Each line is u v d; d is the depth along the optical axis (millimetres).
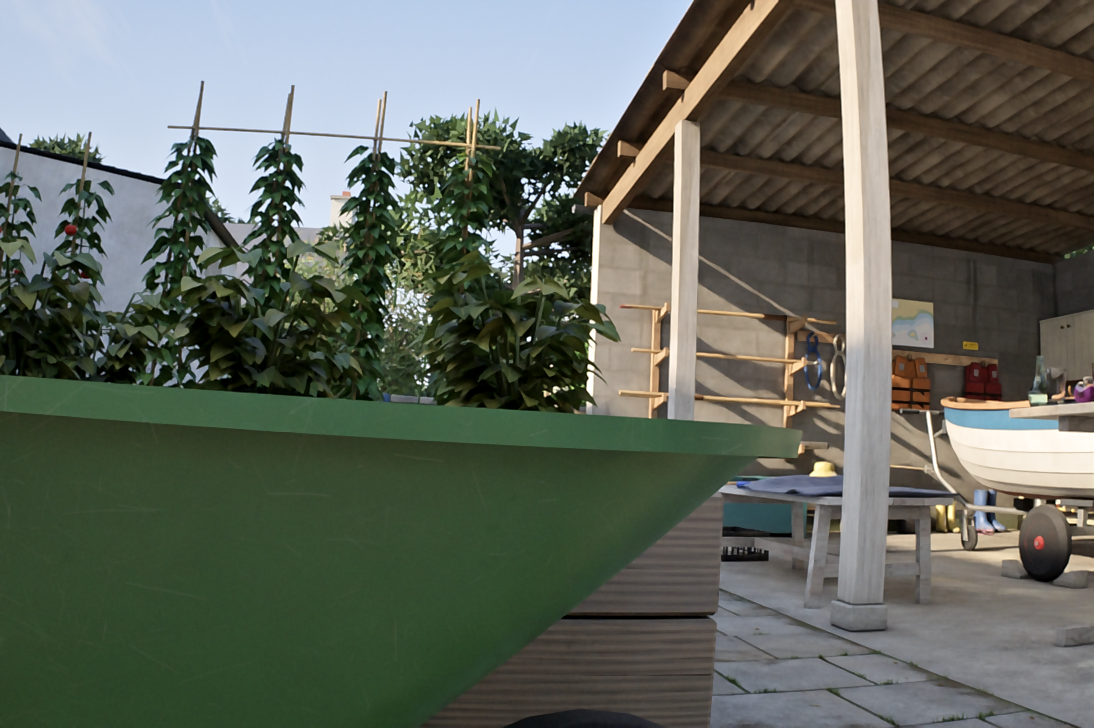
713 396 7266
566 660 1115
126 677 419
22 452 373
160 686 424
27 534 385
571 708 1111
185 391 371
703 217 7392
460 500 425
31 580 392
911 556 5280
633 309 7215
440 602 440
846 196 3063
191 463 392
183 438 387
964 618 3011
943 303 7736
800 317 7465
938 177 6471
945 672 2184
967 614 3096
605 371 7130
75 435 376
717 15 4522
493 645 470
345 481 410
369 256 3536
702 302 7322
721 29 4677
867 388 2893
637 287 7237
